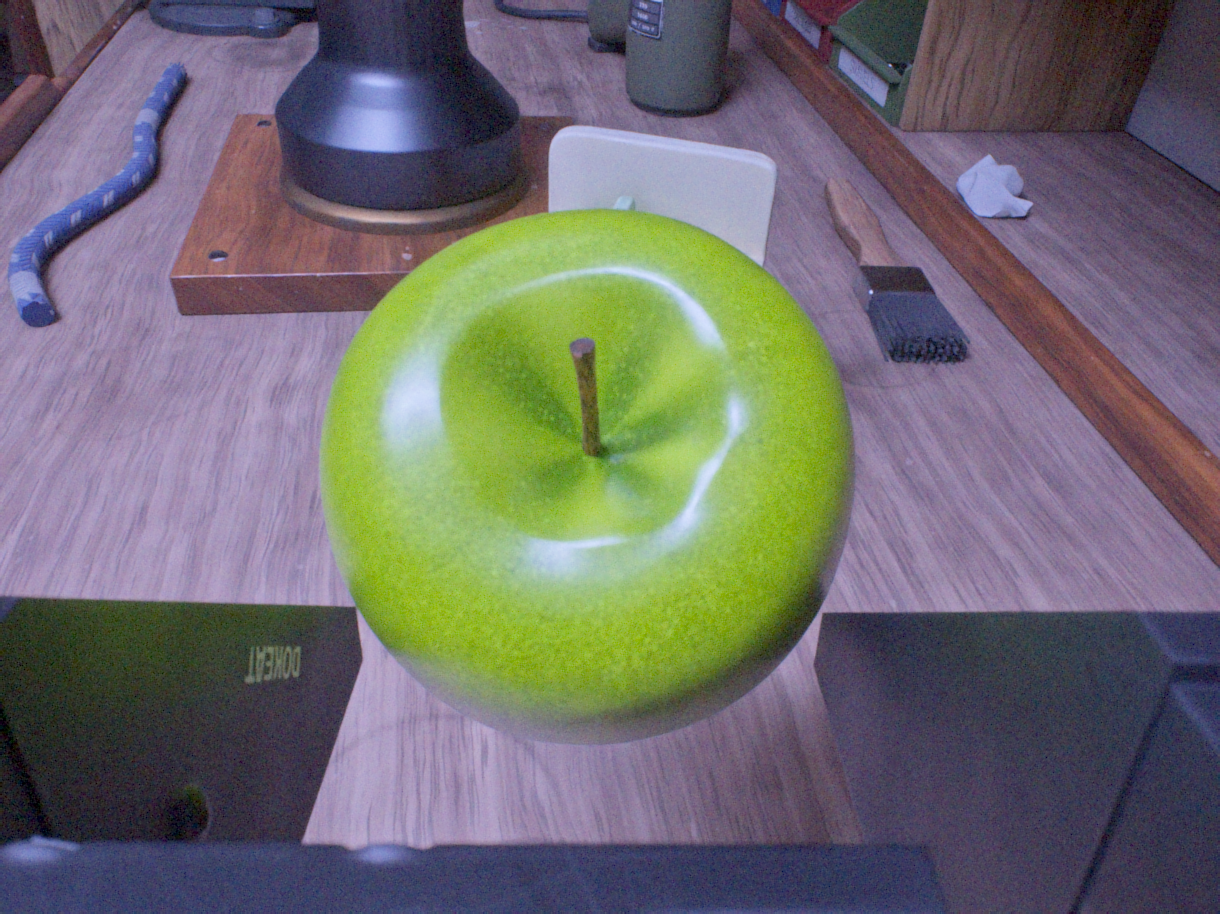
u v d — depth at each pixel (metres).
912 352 0.489
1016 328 0.502
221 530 0.360
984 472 0.416
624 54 0.850
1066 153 0.725
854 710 0.133
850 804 0.287
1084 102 0.749
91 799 0.071
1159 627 0.063
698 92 0.720
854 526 0.383
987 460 0.423
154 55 0.768
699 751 0.298
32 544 0.348
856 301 0.527
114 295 0.484
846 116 0.702
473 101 0.503
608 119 0.722
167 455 0.391
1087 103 0.750
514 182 0.544
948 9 0.687
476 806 0.279
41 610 0.064
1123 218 0.637
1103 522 0.395
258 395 0.426
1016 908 0.082
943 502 0.399
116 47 0.777
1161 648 0.062
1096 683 0.070
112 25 0.813
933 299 0.507
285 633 0.116
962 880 0.094
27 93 0.639
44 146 0.618
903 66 0.823
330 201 0.507
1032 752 0.080
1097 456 0.430
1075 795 0.073
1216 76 0.678
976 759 0.091
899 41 0.850
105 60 0.751
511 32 0.880
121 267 0.506
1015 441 0.435
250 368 0.442
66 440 0.394
